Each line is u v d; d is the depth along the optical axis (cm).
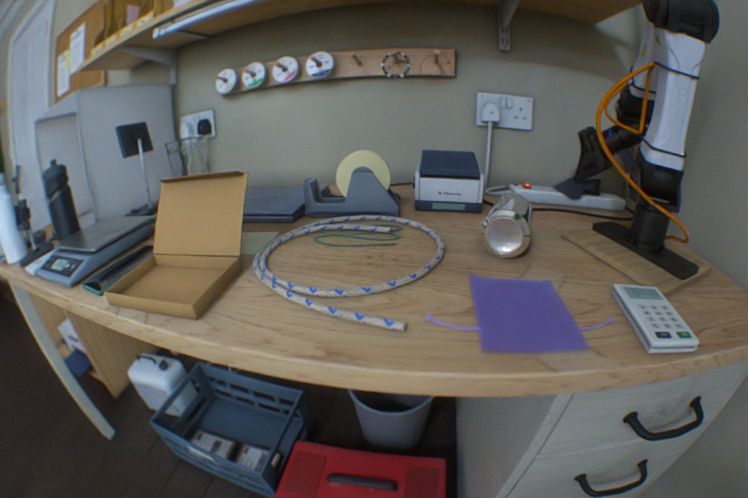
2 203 30.6
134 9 47.7
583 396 25.1
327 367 22.9
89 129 45.9
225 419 88.9
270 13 59.9
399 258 39.7
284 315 28.4
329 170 82.3
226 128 79.7
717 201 37.4
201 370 90.4
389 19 63.6
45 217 109.3
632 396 24.8
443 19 62.2
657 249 35.6
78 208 67.6
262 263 36.6
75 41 63.5
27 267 31.7
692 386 23.8
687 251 40.9
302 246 43.3
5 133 87.2
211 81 73.7
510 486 34.5
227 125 79.3
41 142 47.6
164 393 78.7
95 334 80.3
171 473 65.0
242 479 62.7
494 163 76.3
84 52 66.5
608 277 34.0
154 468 64.5
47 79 70.4
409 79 69.9
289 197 60.5
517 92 67.7
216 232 36.2
